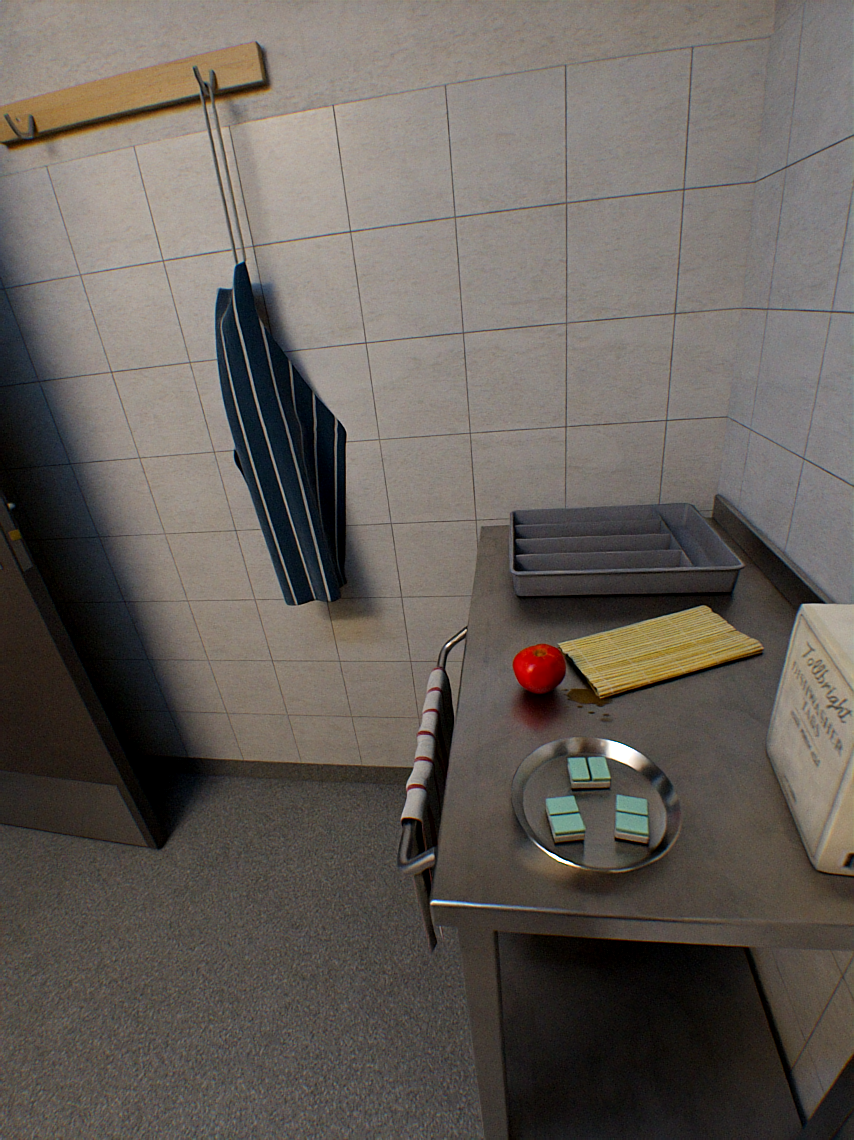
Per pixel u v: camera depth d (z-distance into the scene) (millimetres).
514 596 886
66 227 1048
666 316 974
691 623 747
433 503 1208
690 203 890
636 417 1062
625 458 1102
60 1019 1126
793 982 800
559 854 462
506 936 1006
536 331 1018
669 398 1037
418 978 1147
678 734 577
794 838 453
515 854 471
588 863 452
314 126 916
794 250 754
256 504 1138
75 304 1116
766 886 419
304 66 883
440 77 865
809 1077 743
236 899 1354
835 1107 582
